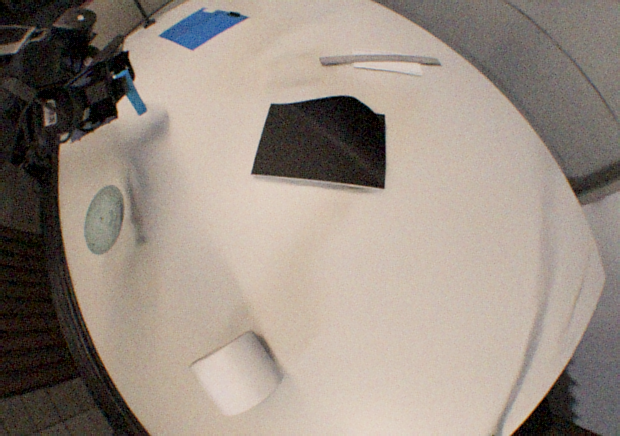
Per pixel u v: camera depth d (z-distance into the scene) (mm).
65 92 116
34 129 89
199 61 434
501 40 458
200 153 374
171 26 501
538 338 296
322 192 356
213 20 479
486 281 324
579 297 306
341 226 345
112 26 530
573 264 323
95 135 402
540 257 330
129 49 492
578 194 494
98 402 245
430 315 317
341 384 298
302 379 300
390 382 297
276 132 358
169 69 435
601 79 196
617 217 292
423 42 445
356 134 334
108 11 434
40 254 801
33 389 309
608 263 364
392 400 290
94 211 355
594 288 306
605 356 368
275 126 361
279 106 370
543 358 285
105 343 301
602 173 368
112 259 336
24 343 404
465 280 326
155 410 278
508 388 279
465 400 282
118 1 435
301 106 362
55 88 99
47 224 322
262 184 359
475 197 354
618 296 320
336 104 326
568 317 299
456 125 385
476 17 464
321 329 316
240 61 425
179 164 371
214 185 360
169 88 417
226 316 319
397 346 308
